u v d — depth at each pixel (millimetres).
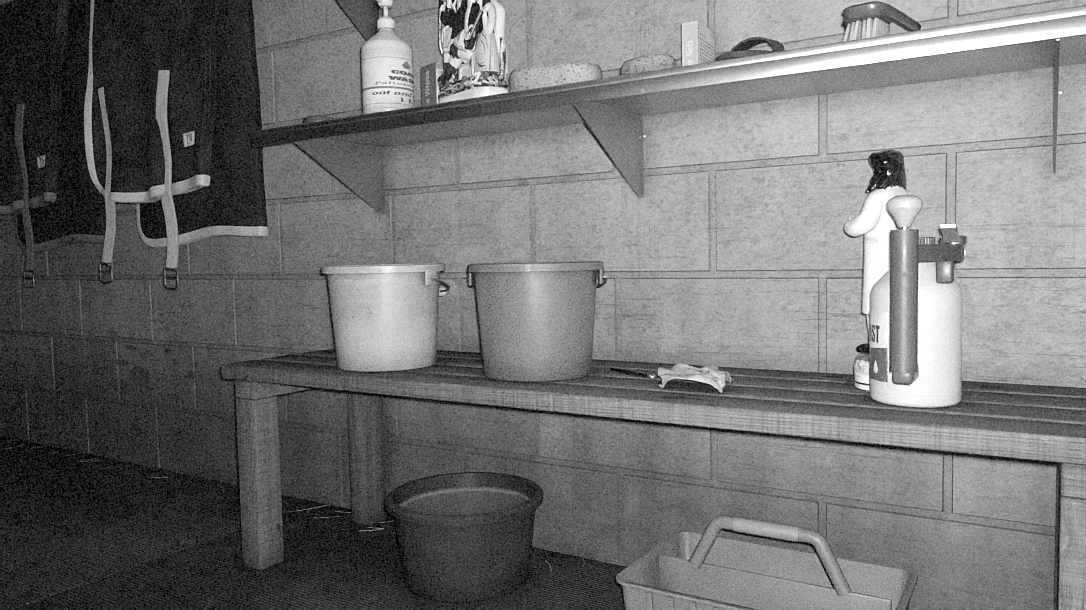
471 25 1470
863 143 1351
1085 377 1205
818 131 1389
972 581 1304
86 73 2402
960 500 1306
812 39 1387
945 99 1282
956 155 1279
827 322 1400
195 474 2396
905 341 1001
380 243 1944
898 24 1098
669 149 1535
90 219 2458
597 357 1646
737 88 1309
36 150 2365
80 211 2477
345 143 1811
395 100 1543
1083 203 1193
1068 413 1008
